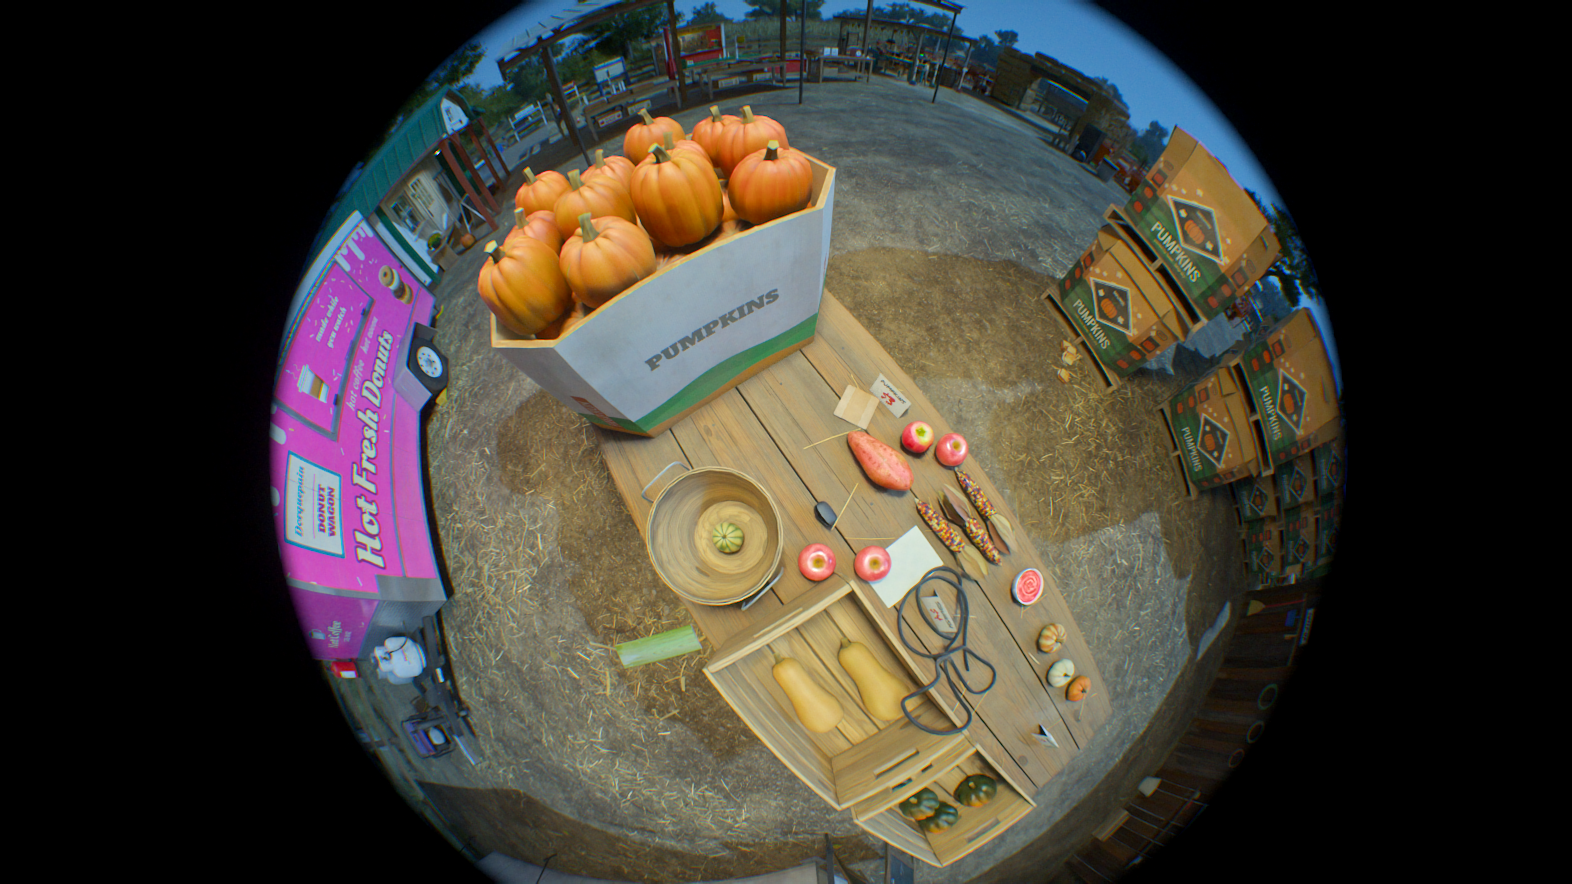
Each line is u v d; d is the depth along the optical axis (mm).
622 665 1388
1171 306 1093
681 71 3021
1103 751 1109
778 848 1001
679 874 774
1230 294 603
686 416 842
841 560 759
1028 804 363
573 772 1069
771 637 508
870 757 527
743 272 531
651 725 1288
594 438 1746
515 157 3888
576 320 491
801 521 782
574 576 1513
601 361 490
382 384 990
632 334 491
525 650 1332
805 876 794
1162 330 1275
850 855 976
